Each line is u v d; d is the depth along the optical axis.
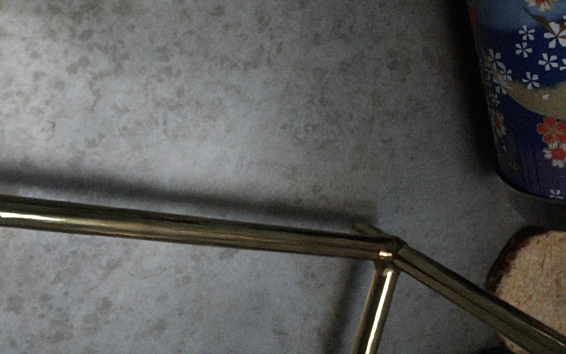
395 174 0.298
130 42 0.236
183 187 0.258
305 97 0.270
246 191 0.270
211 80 0.252
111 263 0.254
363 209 0.296
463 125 0.307
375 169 0.293
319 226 0.288
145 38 0.238
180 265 0.266
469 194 0.319
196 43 0.246
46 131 0.232
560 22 0.232
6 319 0.243
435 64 0.292
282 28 0.258
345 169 0.287
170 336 0.272
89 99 0.235
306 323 0.299
